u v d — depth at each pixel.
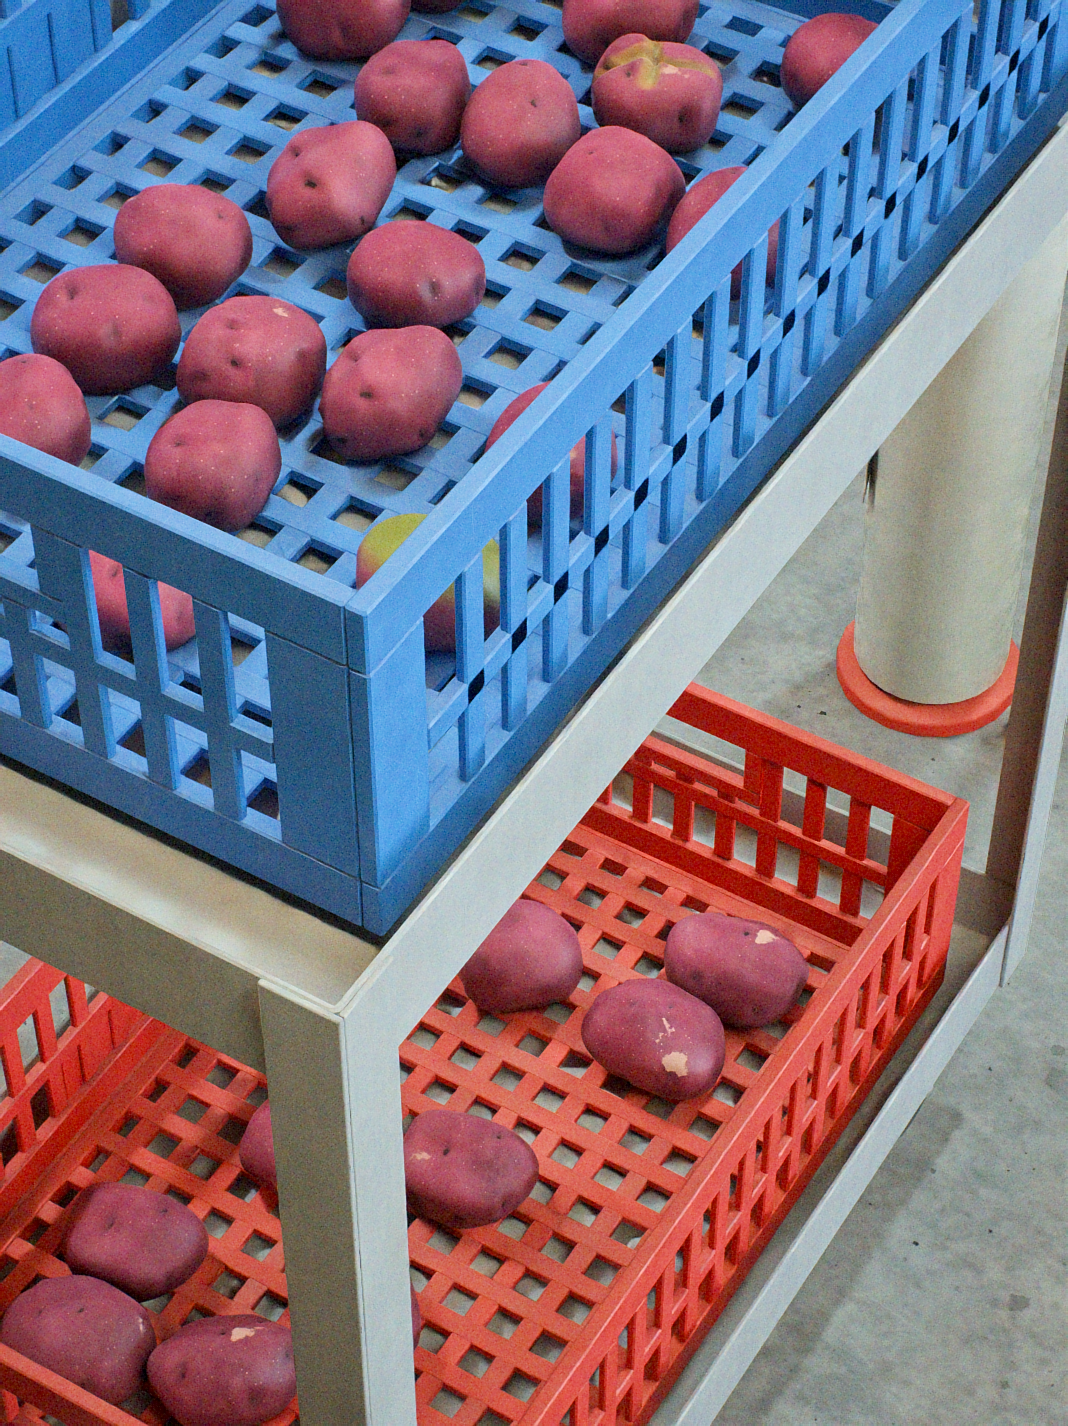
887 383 1.398
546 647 1.255
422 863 1.224
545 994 2.000
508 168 1.496
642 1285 1.720
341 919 1.238
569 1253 1.932
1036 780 1.930
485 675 1.206
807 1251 1.899
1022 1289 2.063
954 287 1.427
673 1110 1.987
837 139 1.308
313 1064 1.162
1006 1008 2.215
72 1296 1.824
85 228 1.520
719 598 1.317
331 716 1.144
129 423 1.428
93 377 1.399
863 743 2.380
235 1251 1.916
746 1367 1.879
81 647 1.201
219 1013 1.181
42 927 1.211
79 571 1.170
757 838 2.059
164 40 1.587
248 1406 1.804
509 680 1.230
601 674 1.326
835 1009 1.847
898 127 1.366
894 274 1.439
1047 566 1.858
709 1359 1.883
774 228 1.442
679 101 1.507
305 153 1.463
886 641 2.350
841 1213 1.937
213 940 1.231
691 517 1.334
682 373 1.261
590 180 1.451
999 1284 2.065
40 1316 1.814
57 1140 1.955
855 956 1.854
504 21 1.609
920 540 2.263
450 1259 1.912
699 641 1.316
